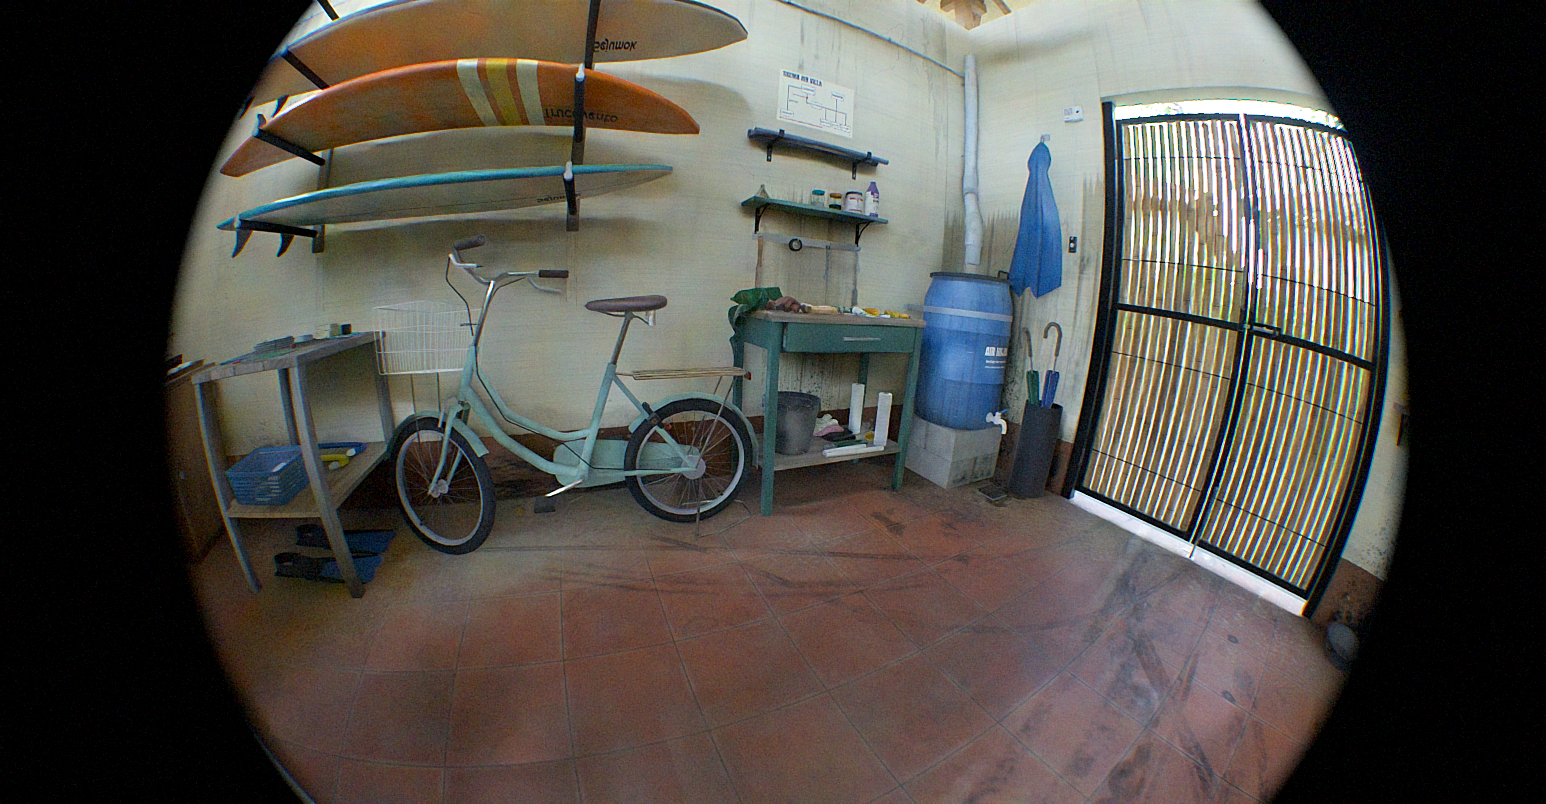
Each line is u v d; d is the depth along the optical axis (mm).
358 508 1310
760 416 2106
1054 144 1753
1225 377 1200
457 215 1276
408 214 1036
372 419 1288
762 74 1633
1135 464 1619
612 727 741
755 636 1081
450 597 1012
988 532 1657
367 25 517
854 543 1573
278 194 796
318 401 1138
